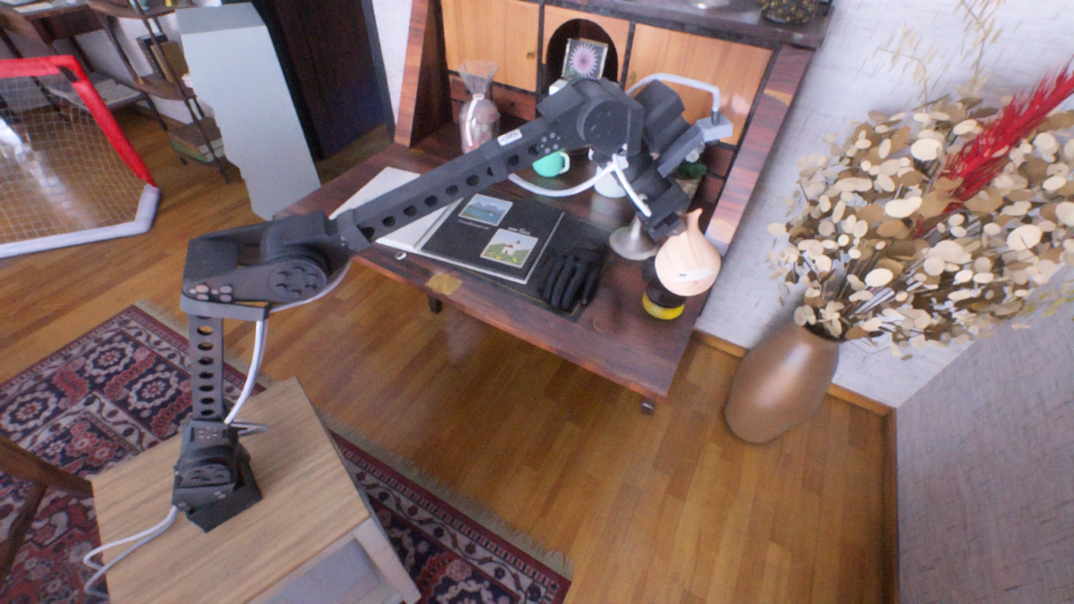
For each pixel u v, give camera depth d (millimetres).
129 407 1626
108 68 3064
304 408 921
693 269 684
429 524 1396
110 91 2896
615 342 910
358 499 803
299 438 877
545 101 543
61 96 2838
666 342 915
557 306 957
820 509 1481
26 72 2009
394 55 1825
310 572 1079
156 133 3008
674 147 612
